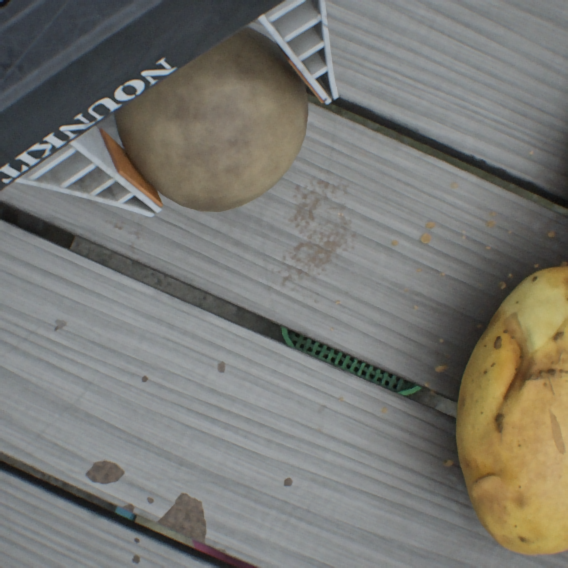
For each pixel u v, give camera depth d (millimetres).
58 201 422
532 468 363
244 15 210
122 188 353
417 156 423
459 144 423
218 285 421
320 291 421
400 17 425
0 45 199
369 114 429
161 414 419
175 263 421
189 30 206
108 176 342
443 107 424
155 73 212
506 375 374
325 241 422
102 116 216
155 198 361
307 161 423
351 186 423
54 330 420
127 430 419
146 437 419
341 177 423
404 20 425
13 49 198
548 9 425
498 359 378
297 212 422
